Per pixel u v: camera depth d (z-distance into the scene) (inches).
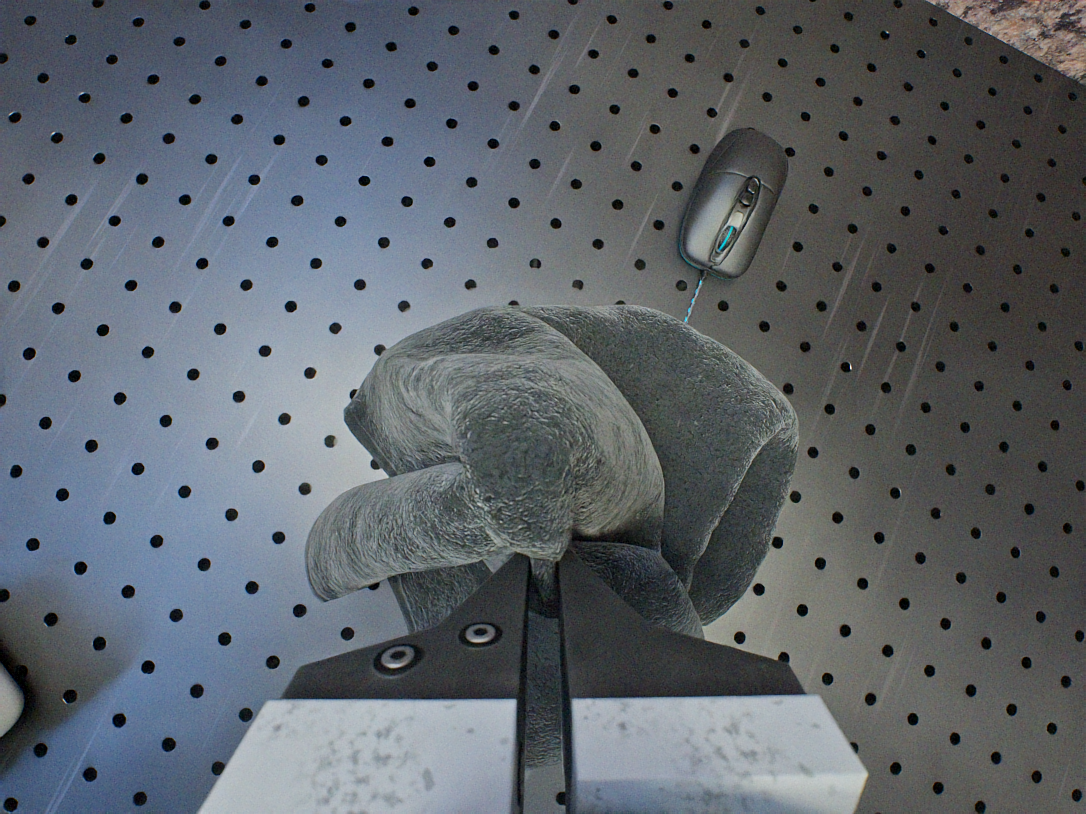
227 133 9.20
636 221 9.61
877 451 9.43
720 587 8.03
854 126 10.24
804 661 8.85
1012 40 10.71
